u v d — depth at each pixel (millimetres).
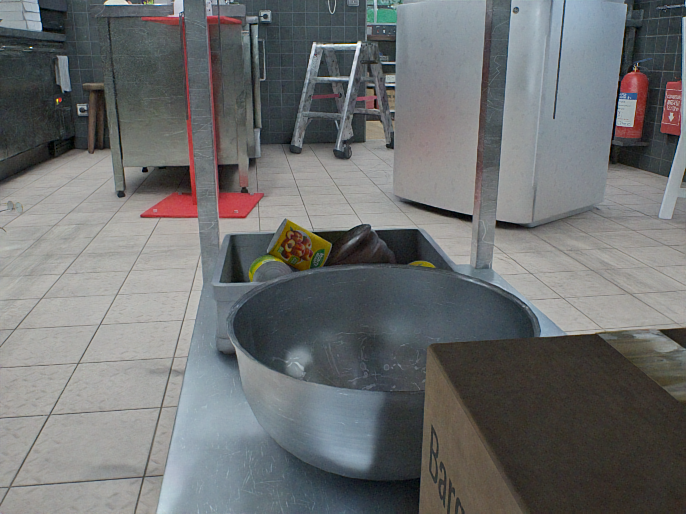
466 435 342
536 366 388
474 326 823
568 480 283
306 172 3657
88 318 1592
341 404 560
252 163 3980
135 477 983
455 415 362
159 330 1522
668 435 315
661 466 291
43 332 1508
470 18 2300
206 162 1204
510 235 2344
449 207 2568
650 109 3650
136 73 2840
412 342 878
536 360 396
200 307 1150
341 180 3412
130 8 2727
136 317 1599
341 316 884
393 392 540
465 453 345
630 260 2048
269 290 804
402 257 1249
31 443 1067
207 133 1188
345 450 582
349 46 4148
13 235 2355
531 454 303
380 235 1227
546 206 2424
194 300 1713
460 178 2493
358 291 882
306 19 4633
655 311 1629
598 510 264
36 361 1362
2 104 3259
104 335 1493
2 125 3250
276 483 670
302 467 697
